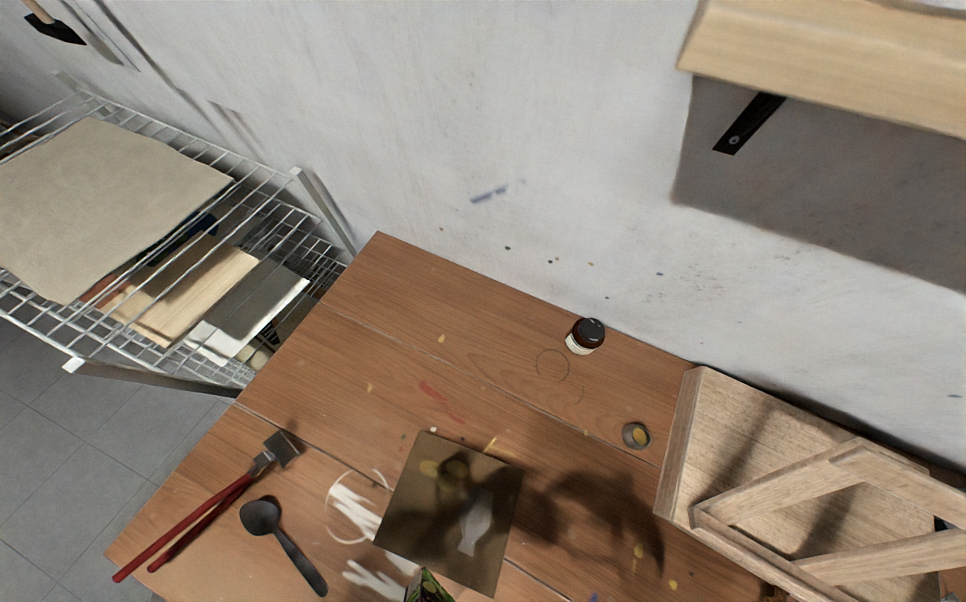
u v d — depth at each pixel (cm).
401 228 66.3
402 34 31.7
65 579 104.7
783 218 30.4
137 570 44.1
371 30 32.8
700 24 11.4
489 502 47.4
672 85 25.4
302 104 47.3
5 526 110.4
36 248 53.3
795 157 26.0
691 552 46.4
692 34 11.8
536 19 25.8
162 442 122.3
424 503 47.1
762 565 38.8
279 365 56.7
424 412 53.7
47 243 53.7
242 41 42.3
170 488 48.2
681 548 46.5
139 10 46.4
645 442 51.5
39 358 135.3
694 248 37.5
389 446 51.2
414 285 65.0
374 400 54.4
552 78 28.8
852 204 27.1
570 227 43.5
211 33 43.7
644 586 44.5
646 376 57.7
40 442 121.6
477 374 56.9
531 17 25.8
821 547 42.7
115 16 49.9
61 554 107.4
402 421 52.9
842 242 30.0
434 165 45.3
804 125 24.1
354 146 50.0
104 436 122.9
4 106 126.2
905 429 49.4
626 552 46.0
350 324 60.6
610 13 23.5
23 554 107.2
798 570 40.0
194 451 50.4
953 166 22.7
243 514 45.5
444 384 55.9
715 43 11.6
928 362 37.3
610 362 58.7
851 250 30.3
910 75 10.4
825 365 45.0
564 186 38.1
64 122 109.4
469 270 67.1
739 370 55.4
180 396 129.8
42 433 123.0
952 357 35.4
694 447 47.5
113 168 61.6
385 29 32.1
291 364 56.8
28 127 138.6
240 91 51.5
